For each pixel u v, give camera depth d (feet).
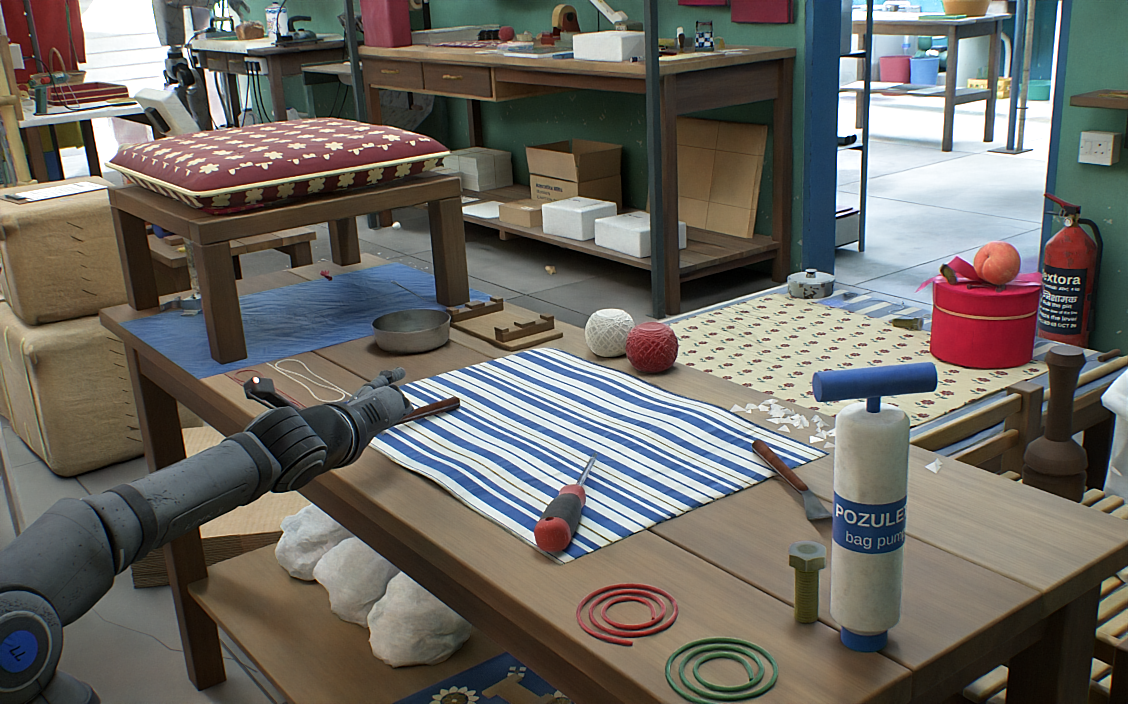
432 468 4.056
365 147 5.534
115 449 10.115
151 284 6.241
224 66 23.139
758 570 3.317
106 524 2.912
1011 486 3.723
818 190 14.125
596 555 3.451
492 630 3.622
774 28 13.850
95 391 9.869
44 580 2.766
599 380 4.804
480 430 4.388
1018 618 3.078
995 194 18.577
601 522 3.633
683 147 15.380
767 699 2.753
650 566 3.372
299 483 3.474
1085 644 3.538
